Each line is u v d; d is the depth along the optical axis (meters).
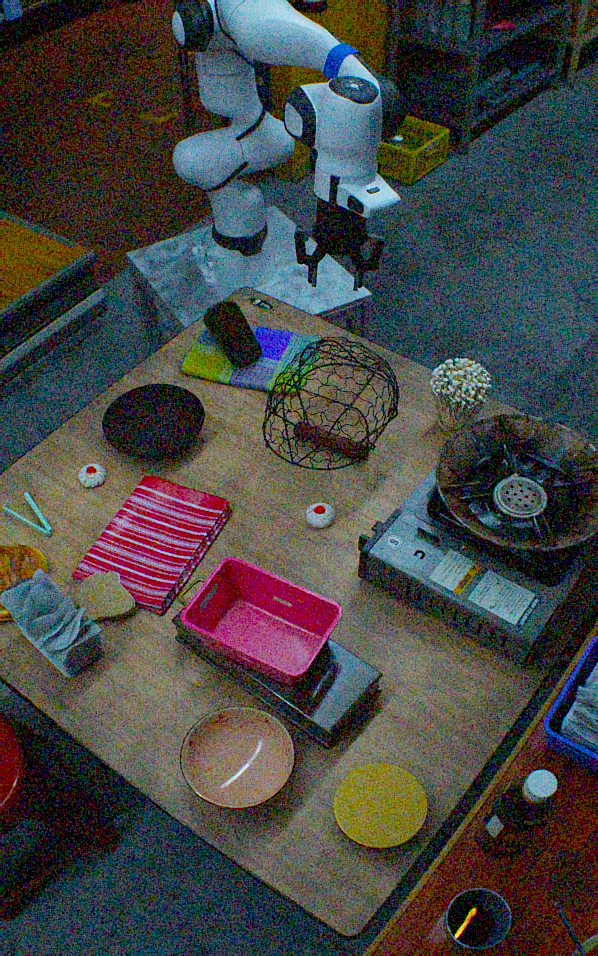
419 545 1.239
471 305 2.888
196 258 1.959
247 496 1.416
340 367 1.610
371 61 3.451
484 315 2.853
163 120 3.825
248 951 1.605
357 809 1.038
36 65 4.371
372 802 1.044
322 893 1.007
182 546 1.338
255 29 1.217
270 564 1.330
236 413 1.537
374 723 1.158
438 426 1.511
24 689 1.193
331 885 1.014
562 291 2.941
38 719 1.945
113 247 3.144
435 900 1.015
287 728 1.155
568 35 3.974
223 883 1.700
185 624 1.095
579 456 1.297
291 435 1.501
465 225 3.206
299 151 3.324
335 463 1.459
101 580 1.281
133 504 1.390
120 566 1.318
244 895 1.683
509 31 3.381
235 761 1.112
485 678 1.198
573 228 3.203
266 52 1.248
